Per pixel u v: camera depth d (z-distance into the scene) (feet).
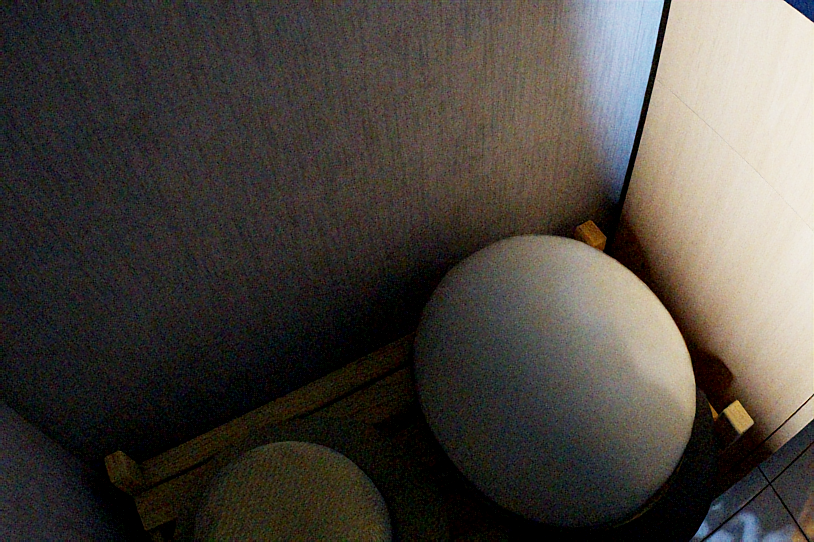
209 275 1.549
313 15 1.160
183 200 1.335
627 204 2.210
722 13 1.375
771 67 1.309
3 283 1.207
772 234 1.564
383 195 1.659
